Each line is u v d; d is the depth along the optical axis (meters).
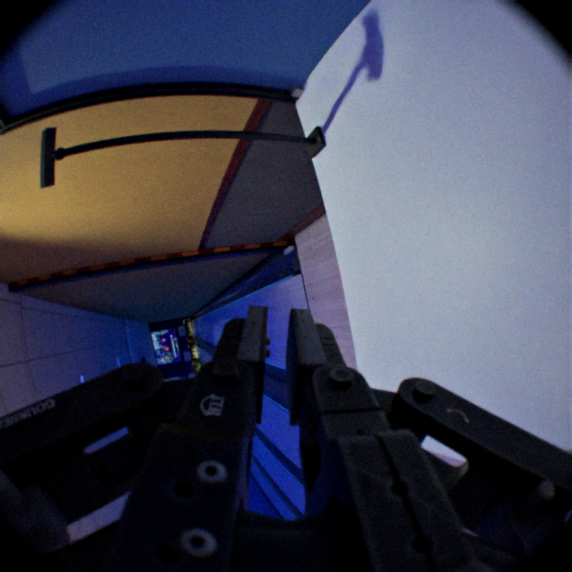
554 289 0.179
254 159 1.093
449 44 0.196
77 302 3.326
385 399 0.053
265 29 0.348
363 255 0.497
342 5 0.283
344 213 0.527
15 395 1.226
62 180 0.735
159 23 0.258
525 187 0.193
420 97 0.289
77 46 0.209
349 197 0.503
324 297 2.251
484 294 0.277
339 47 0.395
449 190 0.300
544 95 0.115
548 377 0.182
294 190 1.522
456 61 0.204
